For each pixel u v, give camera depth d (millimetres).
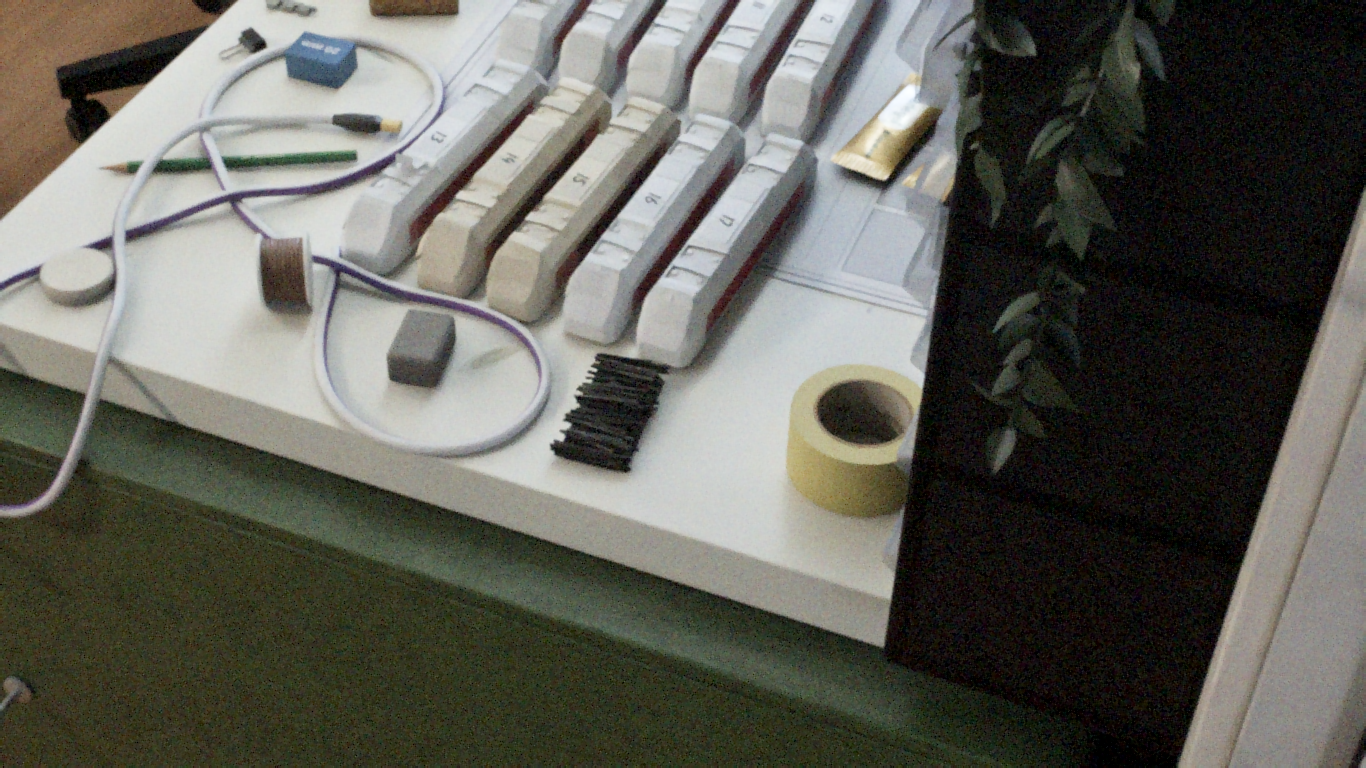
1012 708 1049
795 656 1071
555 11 1390
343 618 1161
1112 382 848
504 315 1195
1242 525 870
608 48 1363
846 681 1059
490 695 1154
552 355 1182
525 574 1108
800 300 1225
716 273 1183
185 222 1264
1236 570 887
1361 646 764
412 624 1139
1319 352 695
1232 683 809
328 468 1159
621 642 1077
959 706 1049
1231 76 738
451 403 1149
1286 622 771
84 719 1350
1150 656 942
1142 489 879
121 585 1228
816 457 1076
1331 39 714
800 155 1272
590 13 1386
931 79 1010
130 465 1161
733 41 1361
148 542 1188
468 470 1112
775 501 1099
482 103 1298
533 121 1285
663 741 1119
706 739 1103
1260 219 771
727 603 1097
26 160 2536
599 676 1103
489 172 1244
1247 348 811
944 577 961
